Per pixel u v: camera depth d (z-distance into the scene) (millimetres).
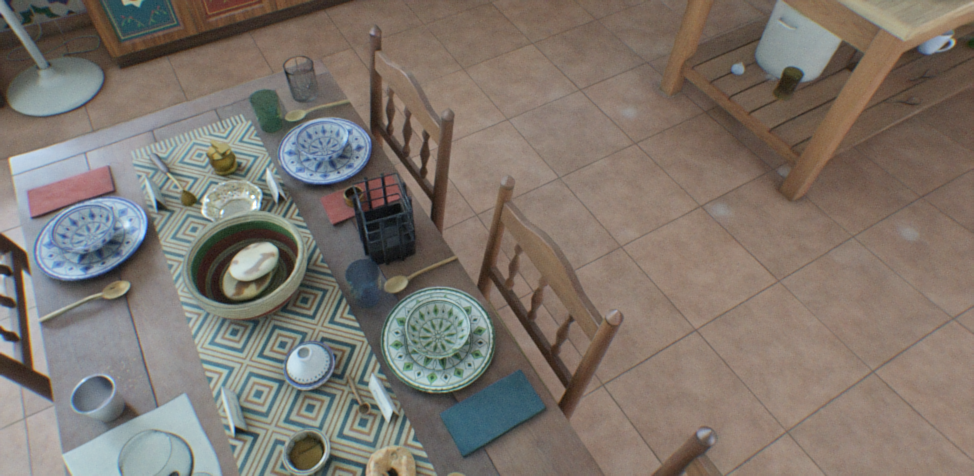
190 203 1518
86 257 1418
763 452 1913
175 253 1436
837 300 2250
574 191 2550
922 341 2155
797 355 2114
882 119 2546
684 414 1982
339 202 1530
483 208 2487
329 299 1367
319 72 1843
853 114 2173
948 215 2501
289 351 1290
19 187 1552
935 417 1994
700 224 2454
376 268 1324
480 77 2986
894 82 2689
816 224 2462
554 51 3115
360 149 1628
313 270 1413
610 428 1950
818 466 1891
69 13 3086
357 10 3300
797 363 2096
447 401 1231
